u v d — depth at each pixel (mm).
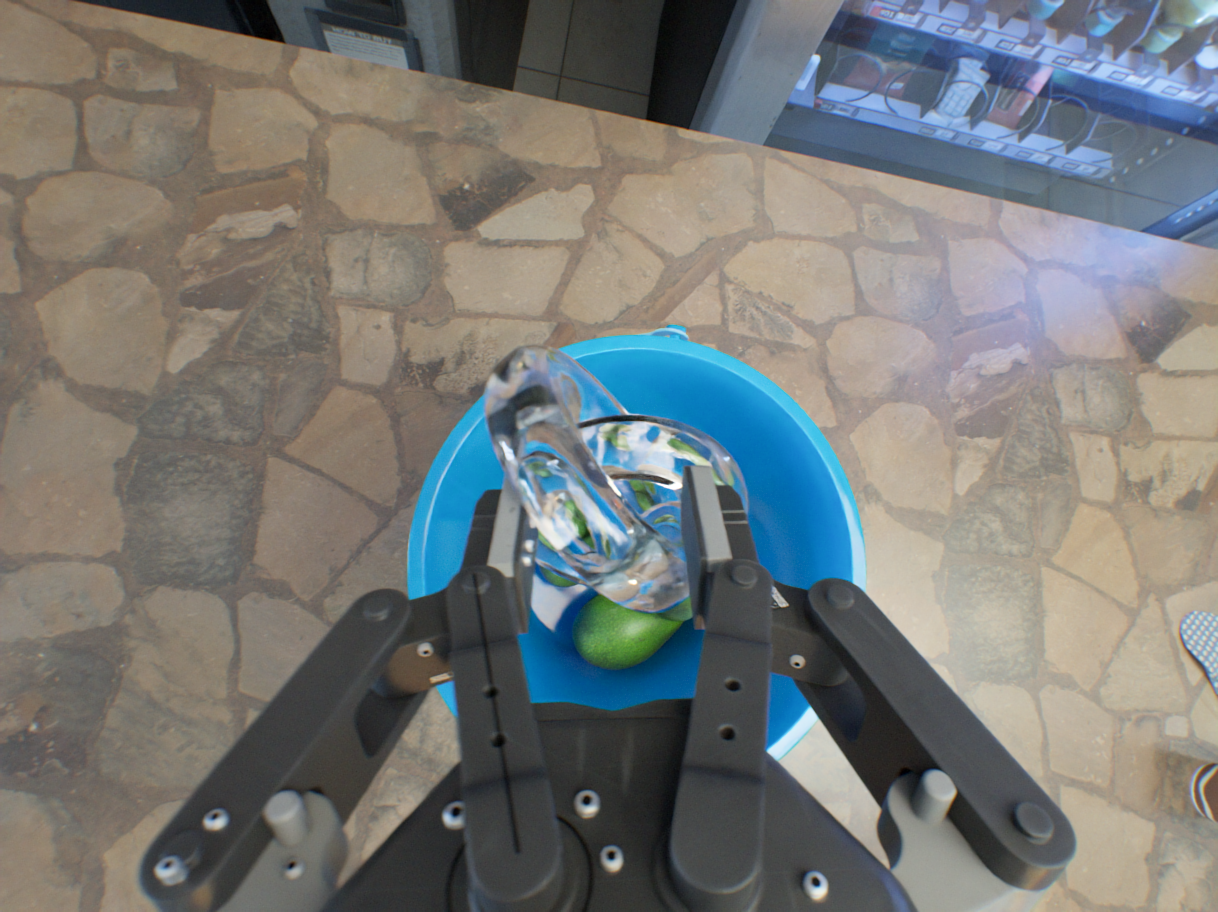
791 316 659
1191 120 951
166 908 91
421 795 543
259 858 101
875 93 1006
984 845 100
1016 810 99
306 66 621
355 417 580
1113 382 706
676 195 660
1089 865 622
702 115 799
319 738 110
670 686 466
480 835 90
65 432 542
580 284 630
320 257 596
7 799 497
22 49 583
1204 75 864
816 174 688
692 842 89
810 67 867
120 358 557
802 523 411
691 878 85
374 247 605
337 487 569
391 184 616
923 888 98
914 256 691
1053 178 1144
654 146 664
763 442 412
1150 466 698
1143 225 1016
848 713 136
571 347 362
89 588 528
